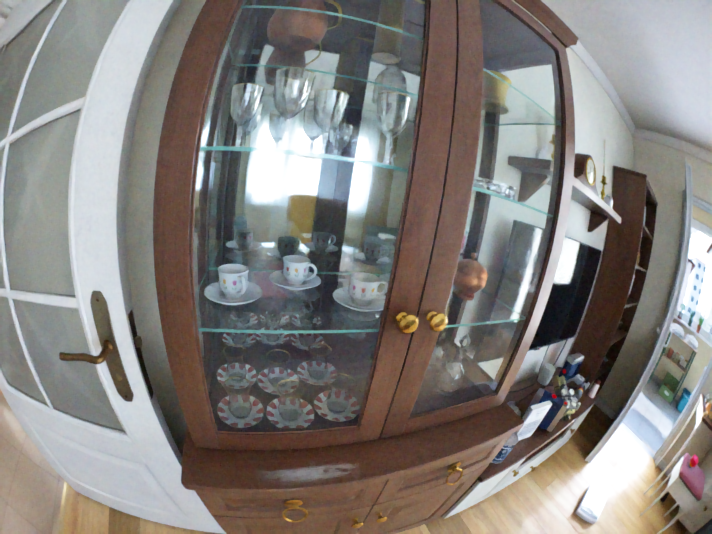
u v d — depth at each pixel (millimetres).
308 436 503
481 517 880
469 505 868
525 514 815
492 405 676
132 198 554
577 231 1102
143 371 405
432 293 460
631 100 752
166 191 291
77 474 391
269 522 482
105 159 261
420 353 501
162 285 329
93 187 267
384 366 486
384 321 455
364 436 549
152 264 632
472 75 342
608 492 649
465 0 274
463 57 326
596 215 1065
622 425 1222
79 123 210
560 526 616
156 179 281
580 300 1168
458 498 768
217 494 391
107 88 211
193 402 404
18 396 235
